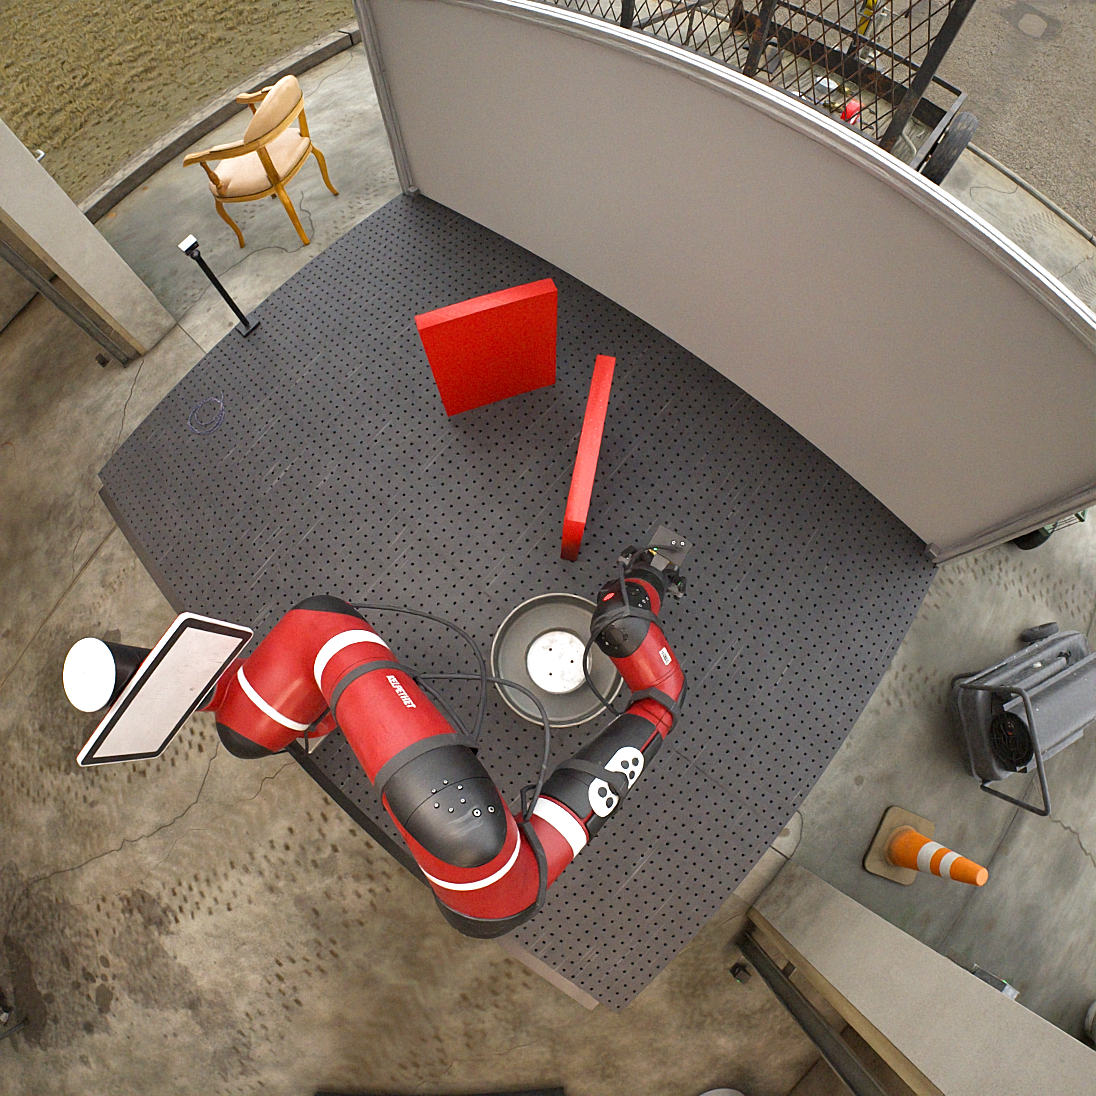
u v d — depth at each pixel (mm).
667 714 716
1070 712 1205
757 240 850
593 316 1292
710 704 1027
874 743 1664
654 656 738
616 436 1194
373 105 2750
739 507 1145
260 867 1558
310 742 992
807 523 1133
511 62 828
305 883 1547
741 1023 1377
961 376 736
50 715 1688
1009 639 1751
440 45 877
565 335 1275
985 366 683
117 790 1614
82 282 1663
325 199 2456
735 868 927
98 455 2035
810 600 1084
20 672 1737
